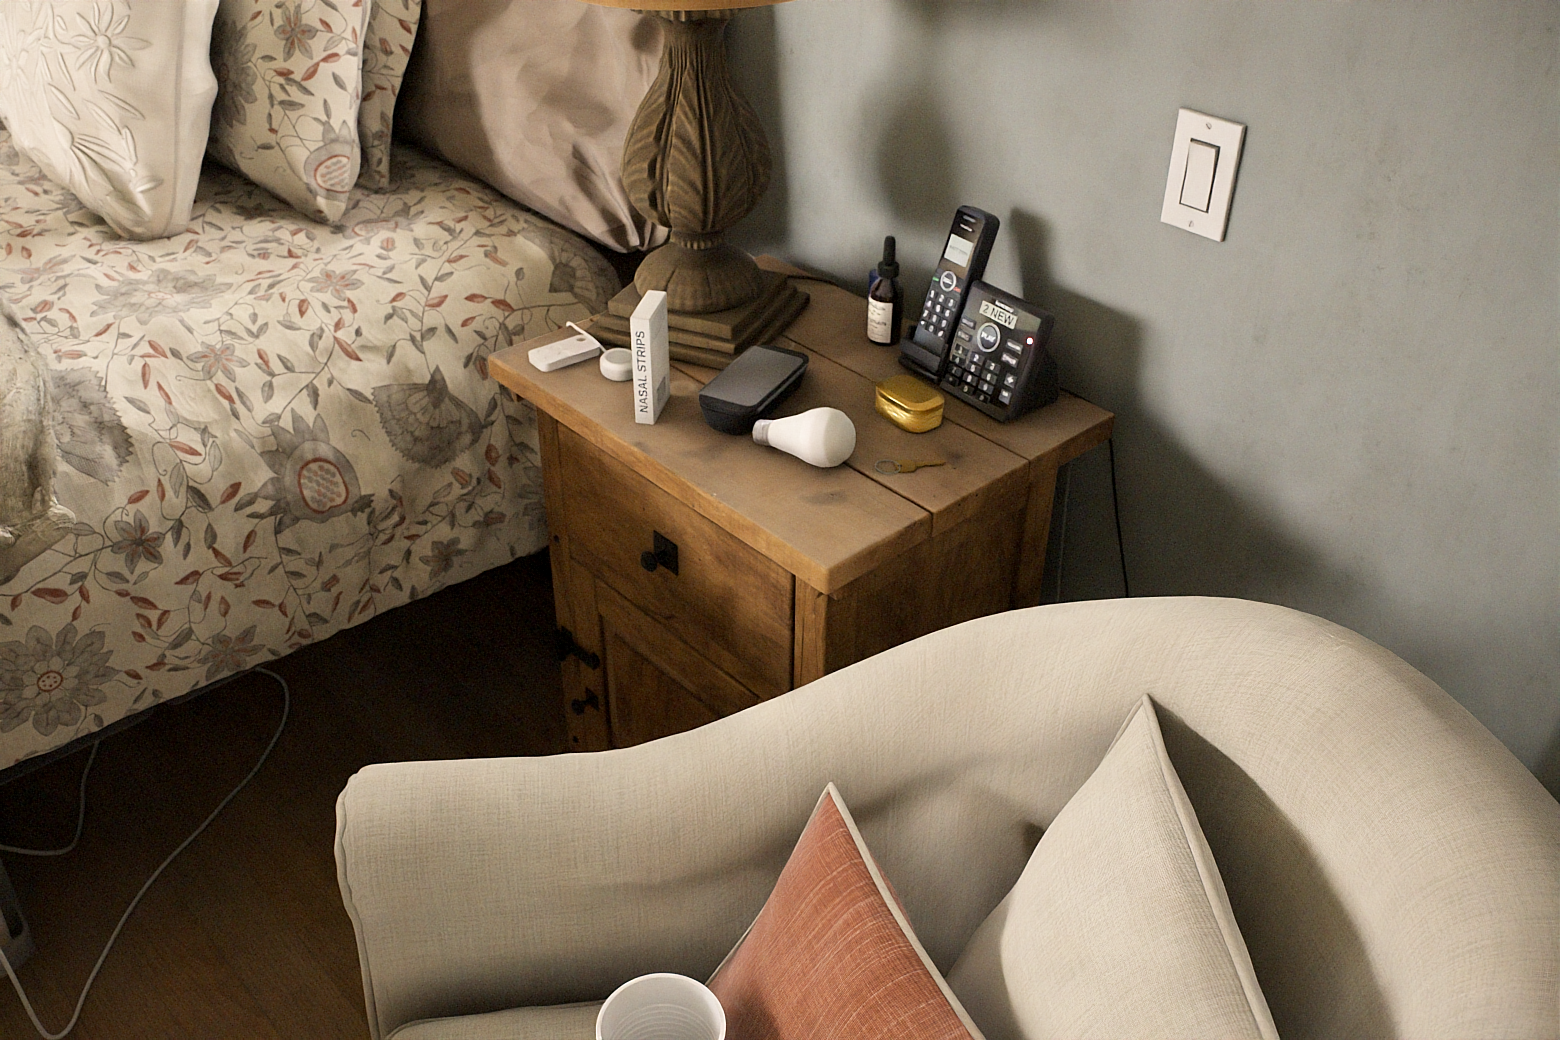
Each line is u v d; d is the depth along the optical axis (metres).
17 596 1.448
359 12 1.790
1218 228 1.373
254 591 1.649
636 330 1.439
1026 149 1.519
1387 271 1.268
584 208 1.831
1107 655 1.073
